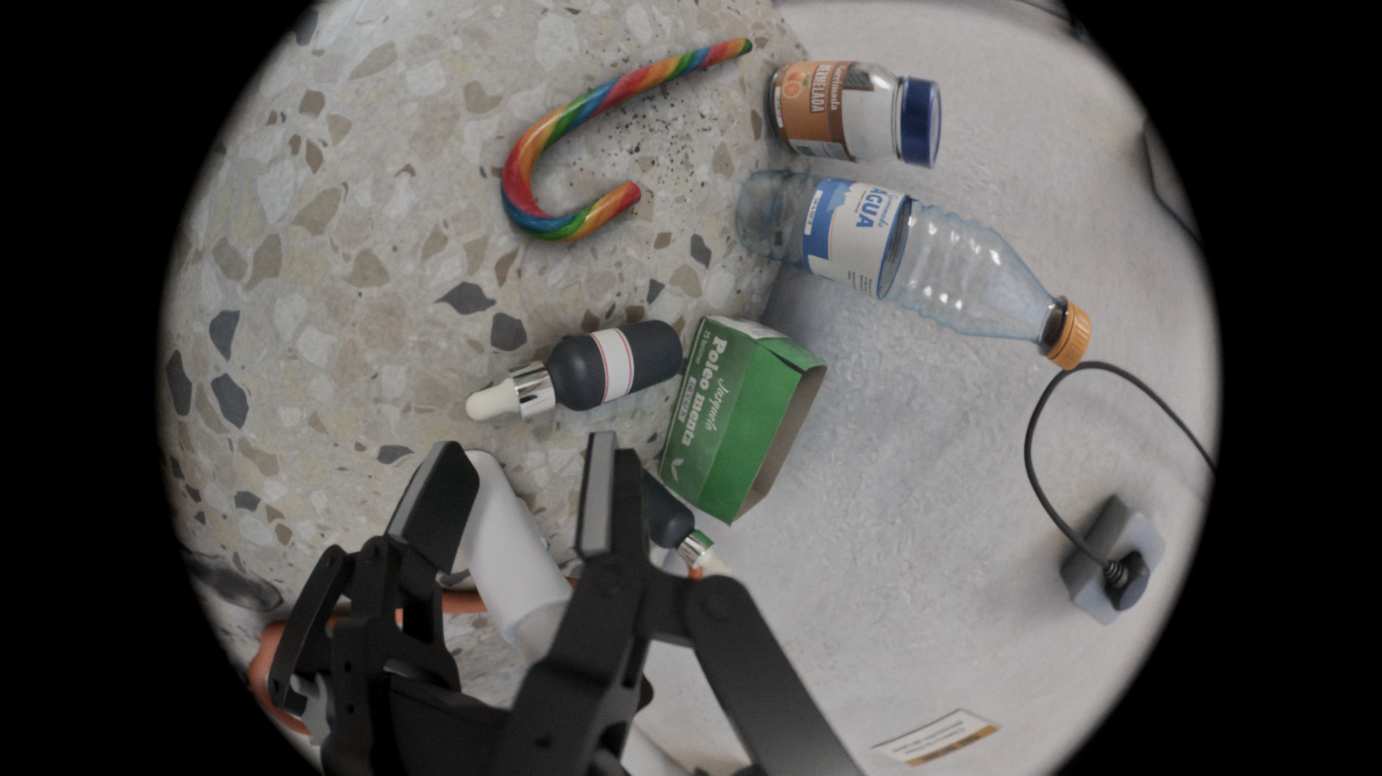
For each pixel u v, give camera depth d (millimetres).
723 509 204
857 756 181
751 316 241
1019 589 119
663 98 104
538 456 153
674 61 86
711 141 134
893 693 177
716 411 195
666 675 428
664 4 70
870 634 207
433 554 58
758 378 173
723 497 202
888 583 202
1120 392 71
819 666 240
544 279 115
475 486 87
